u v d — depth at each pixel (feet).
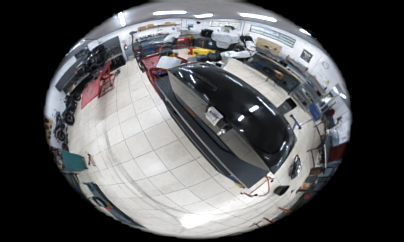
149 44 8.375
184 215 1.542
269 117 0.629
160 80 2.293
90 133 3.660
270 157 0.551
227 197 2.564
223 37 1.606
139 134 4.198
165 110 5.014
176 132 4.407
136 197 2.013
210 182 3.163
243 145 0.769
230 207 1.997
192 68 0.958
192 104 1.234
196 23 7.008
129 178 2.780
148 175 3.118
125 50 7.612
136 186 2.568
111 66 7.544
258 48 6.832
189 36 10.133
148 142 4.033
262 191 2.482
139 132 4.254
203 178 3.282
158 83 2.221
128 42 6.182
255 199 2.142
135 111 4.887
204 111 1.053
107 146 3.528
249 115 0.660
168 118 4.771
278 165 0.507
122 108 4.957
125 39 5.032
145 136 4.176
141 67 6.878
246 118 0.662
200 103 1.007
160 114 4.868
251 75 7.816
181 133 4.397
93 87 3.196
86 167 1.873
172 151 3.913
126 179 2.688
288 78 6.760
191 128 1.640
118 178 2.563
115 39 3.293
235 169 1.258
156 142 4.073
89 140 3.351
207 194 2.744
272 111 0.662
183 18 4.649
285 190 1.615
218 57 1.566
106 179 2.153
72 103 3.348
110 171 2.673
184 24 6.757
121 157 3.383
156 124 4.555
